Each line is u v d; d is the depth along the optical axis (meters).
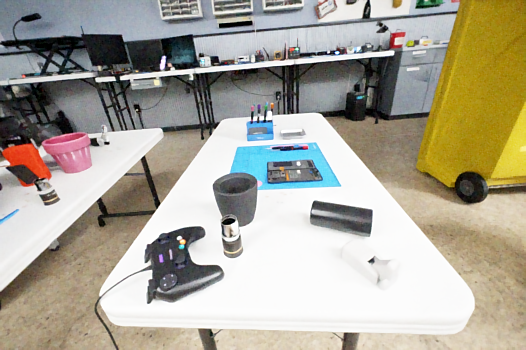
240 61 3.113
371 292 0.351
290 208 0.558
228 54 3.175
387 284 0.346
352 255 0.385
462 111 1.475
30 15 2.702
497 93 1.256
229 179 0.529
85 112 3.454
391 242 0.436
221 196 0.461
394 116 3.154
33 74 3.061
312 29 3.080
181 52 2.881
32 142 0.768
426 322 0.320
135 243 0.492
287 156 0.833
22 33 2.999
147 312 0.358
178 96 3.394
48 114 3.441
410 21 3.080
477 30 1.320
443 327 0.322
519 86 1.151
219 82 3.331
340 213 0.447
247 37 3.094
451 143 1.577
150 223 0.550
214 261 0.430
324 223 0.460
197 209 0.586
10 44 2.710
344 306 0.336
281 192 0.625
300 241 0.458
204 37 3.078
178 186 0.704
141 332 0.918
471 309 0.321
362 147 2.409
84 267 1.247
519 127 1.191
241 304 0.351
